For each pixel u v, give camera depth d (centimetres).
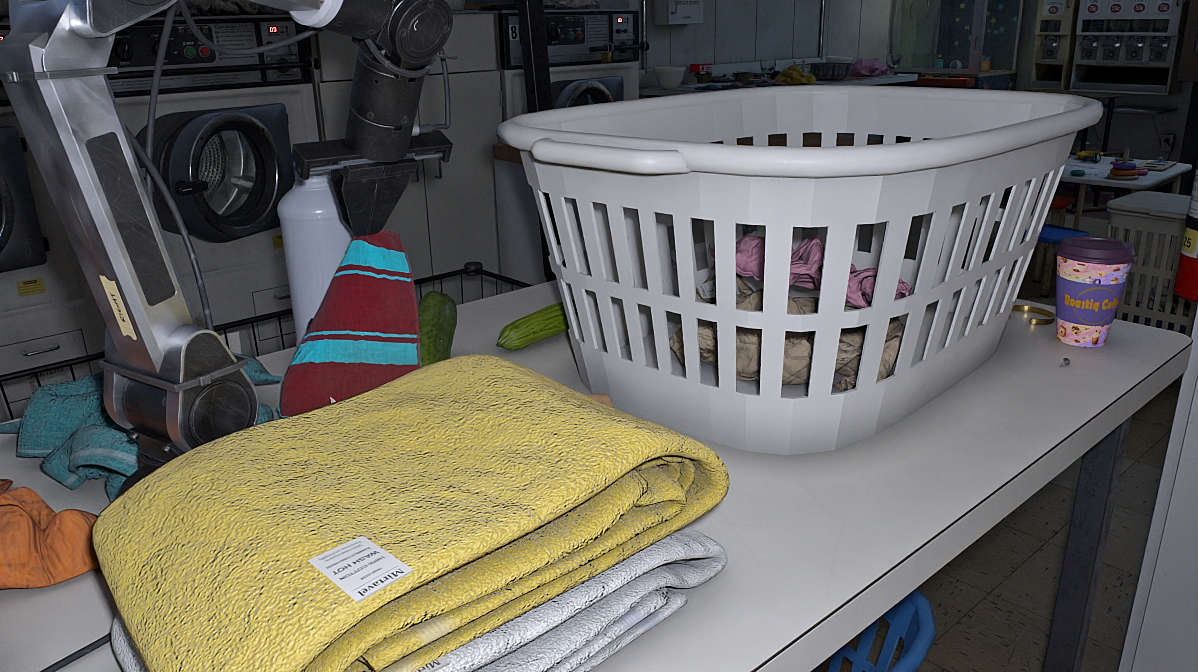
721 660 53.6
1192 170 590.6
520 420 54.8
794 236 124.2
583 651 51.0
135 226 54.4
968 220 76.6
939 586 201.7
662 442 52.2
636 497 51.2
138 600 45.1
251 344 276.3
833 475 75.0
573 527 49.0
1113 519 226.0
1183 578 132.0
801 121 122.3
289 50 261.4
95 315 244.3
